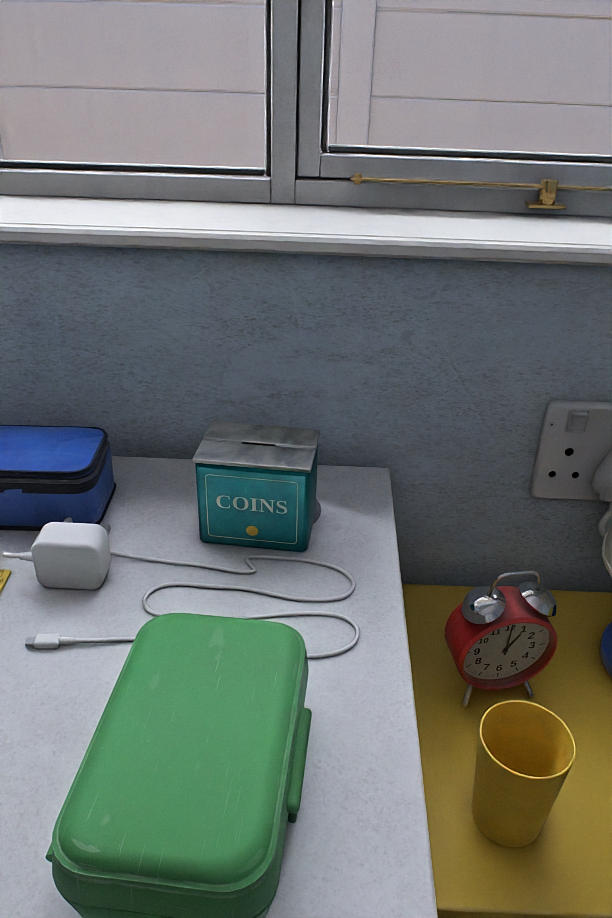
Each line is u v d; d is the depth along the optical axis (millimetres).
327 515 716
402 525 858
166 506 722
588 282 706
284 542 659
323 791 457
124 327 747
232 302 729
